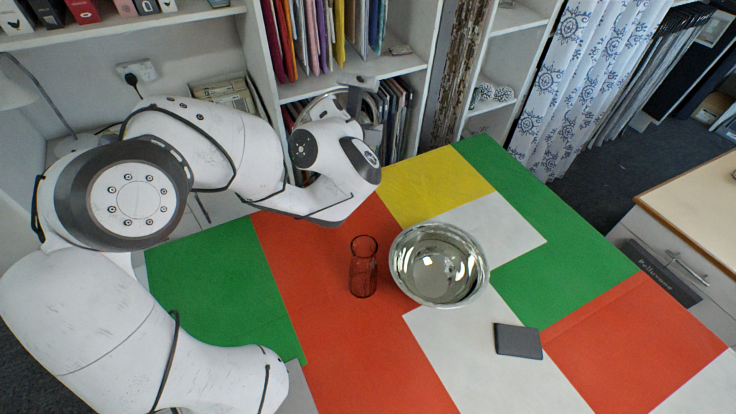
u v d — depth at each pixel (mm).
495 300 976
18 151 1155
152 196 321
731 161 1401
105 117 1409
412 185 1246
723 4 2222
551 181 2521
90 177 295
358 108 760
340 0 1094
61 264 331
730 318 1135
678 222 1194
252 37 1155
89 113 1373
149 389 377
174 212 345
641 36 1730
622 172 2658
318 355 870
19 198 1070
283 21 1091
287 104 1424
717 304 1160
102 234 304
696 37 2393
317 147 599
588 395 829
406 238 978
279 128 1289
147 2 981
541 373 858
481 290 862
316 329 911
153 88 1414
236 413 445
